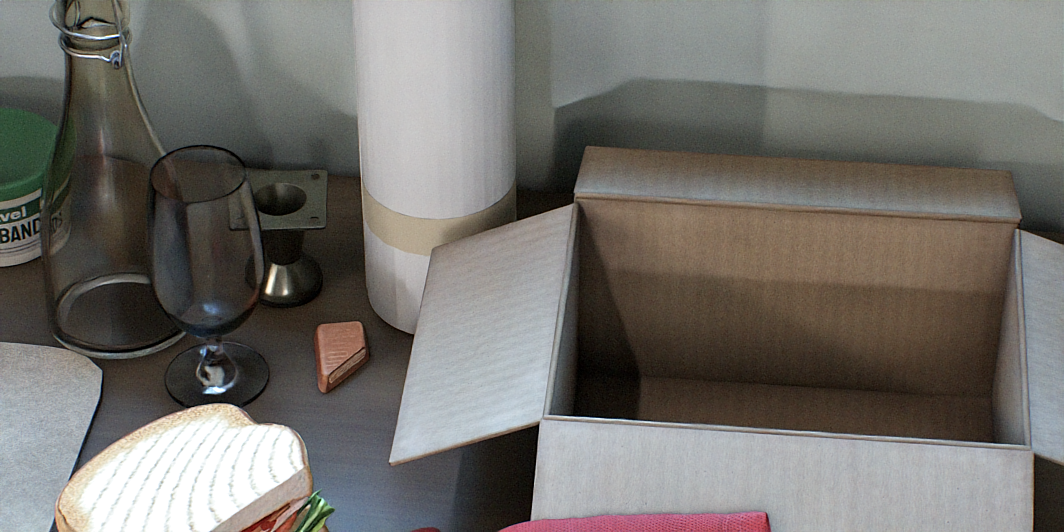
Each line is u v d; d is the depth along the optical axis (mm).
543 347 1346
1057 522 1419
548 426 1297
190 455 1318
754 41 1557
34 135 1569
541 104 1601
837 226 1423
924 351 1468
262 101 1625
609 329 1478
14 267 1572
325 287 1559
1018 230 1410
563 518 1278
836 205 1421
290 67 1608
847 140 1590
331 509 1328
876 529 1270
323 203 1521
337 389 1495
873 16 1537
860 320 1459
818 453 1286
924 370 1476
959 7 1526
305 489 1319
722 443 1290
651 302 1464
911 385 1483
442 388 1356
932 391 1484
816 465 1284
